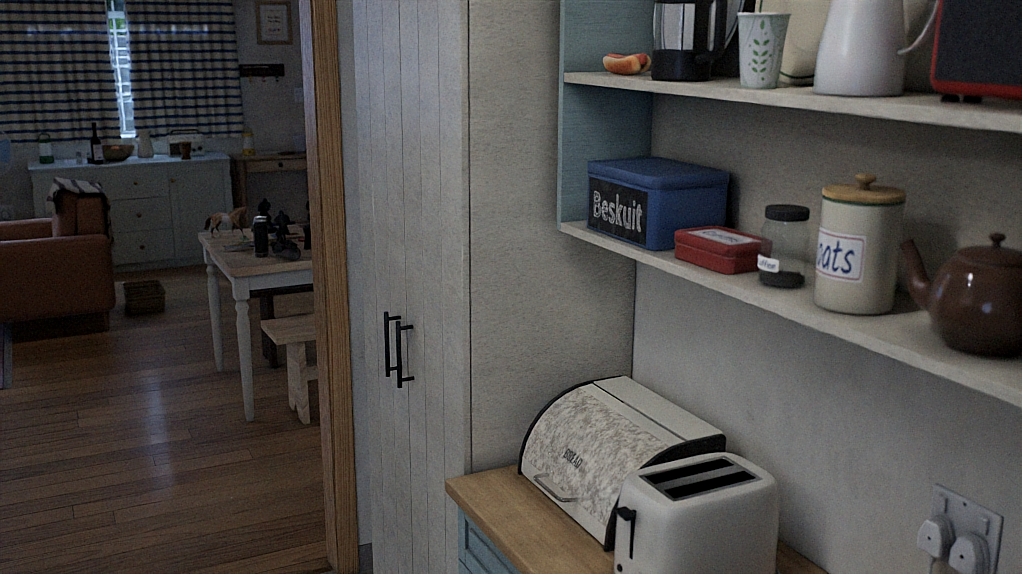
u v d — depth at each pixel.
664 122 1.994
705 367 1.979
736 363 1.888
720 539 1.587
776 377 1.788
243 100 7.810
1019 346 1.181
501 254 2.002
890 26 1.290
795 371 1.740
